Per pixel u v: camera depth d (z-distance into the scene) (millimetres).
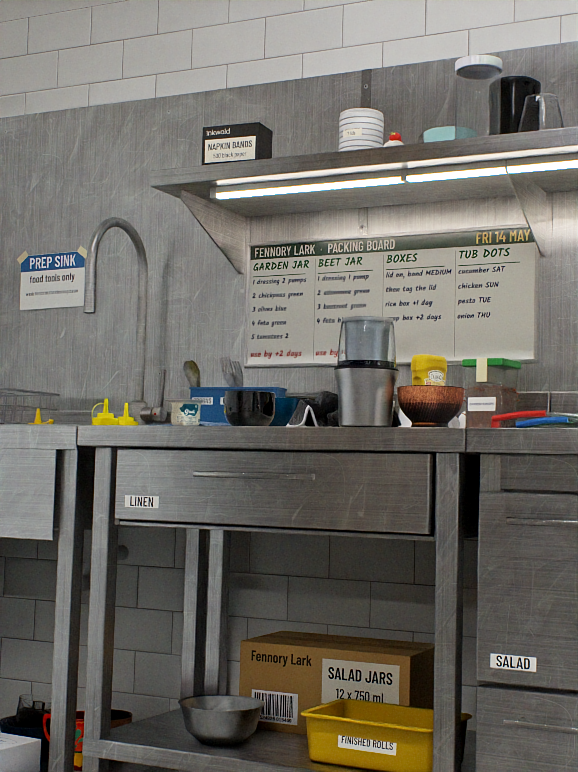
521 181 2383
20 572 3083
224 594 2745
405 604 2624
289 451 2185
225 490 2234
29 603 3063
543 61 2578
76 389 3045
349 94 2773
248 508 2210
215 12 2957
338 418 2257
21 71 3208
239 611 2800
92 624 2340
